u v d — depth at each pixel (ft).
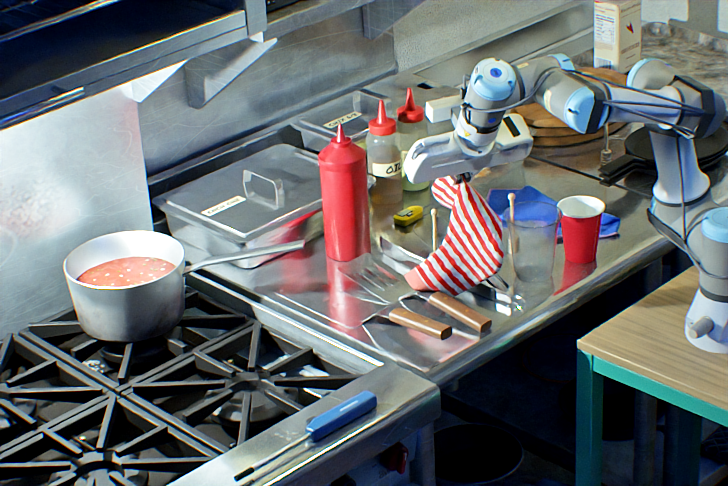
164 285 8.701
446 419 11.792
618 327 8.731
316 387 8.399
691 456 9.745
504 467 11.204
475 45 11.518
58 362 8.732
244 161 10.079
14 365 9.074
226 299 9.207
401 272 9.180
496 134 8.128
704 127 7.949
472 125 8.015
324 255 9.410
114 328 8.732
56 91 7.256
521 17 11.959
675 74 8.125
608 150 10.263
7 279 8.914
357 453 7.844
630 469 11.115
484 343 8.487
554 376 12.217
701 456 11.195
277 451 7.625
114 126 9.129
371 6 10.676
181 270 8.819
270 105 10.436
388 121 9.773
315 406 8.041
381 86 10.698
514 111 10.640
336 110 10.382
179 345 8.751
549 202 9.722
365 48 10.891
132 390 8.446
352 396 8.103
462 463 11.275
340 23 10.658
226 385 8.513
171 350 8.827
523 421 11.712
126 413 8.332
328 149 9.115
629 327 8.725
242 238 9.161
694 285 9.085
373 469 8.275
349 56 10.807
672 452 10.639
